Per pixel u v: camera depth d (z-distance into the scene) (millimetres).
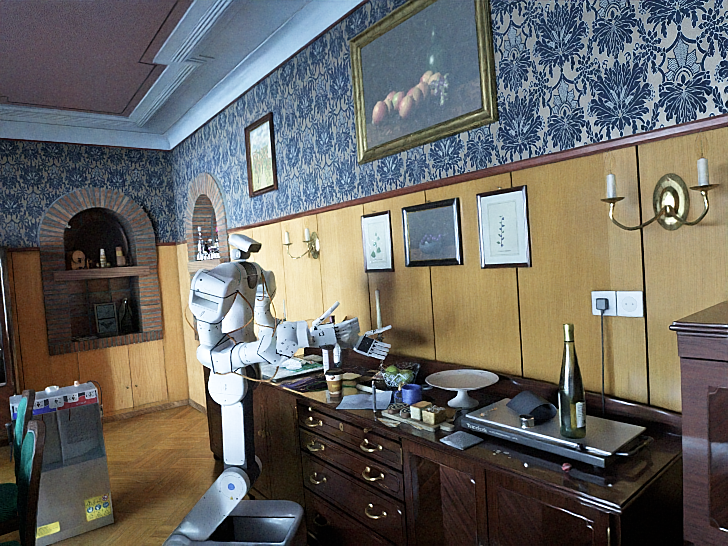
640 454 1309
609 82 1554
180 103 4251
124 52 3188
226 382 1877
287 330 1659
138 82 3718
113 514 2918
